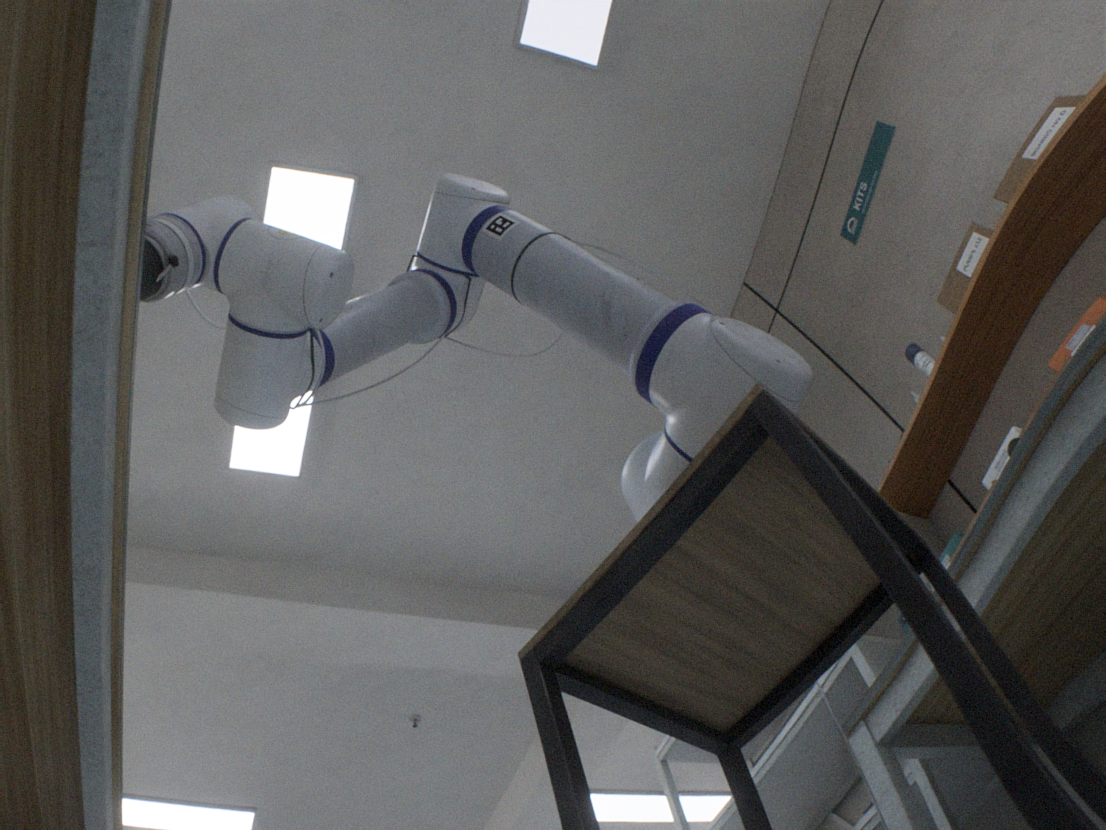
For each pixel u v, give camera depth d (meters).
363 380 3.003
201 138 2.435
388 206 2.588
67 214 0.680
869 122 1.859
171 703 4.106
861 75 1.864
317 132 2.427
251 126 2.413
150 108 0.622
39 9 0.556
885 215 1.846
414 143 2.447
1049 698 1.195
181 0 2.131
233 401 1.017
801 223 2.296
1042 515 0.832
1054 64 1.313
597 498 3.333
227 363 0.999
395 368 2.972
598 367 2.954
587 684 0.981
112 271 0.659
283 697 4.078
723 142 2.362
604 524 3.418
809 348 2.293
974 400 1.496
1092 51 1.257
